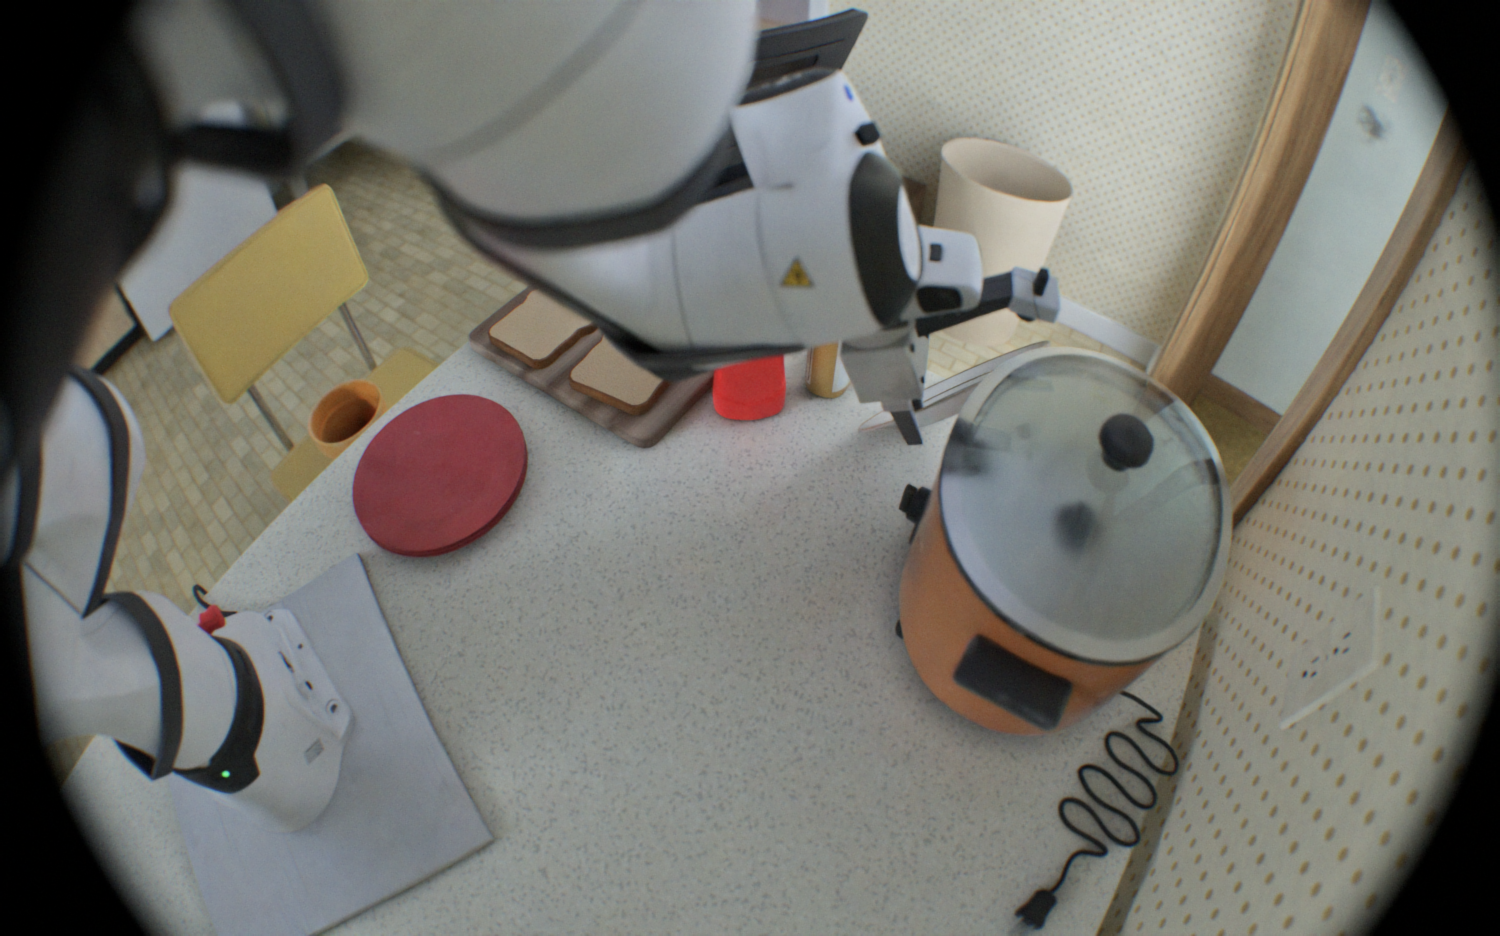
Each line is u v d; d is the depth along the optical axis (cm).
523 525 64.5
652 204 19.4
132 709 25.9
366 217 240.1
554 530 64.2
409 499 64.1
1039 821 47.4
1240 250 133.3
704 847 46.7
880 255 33.0
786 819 48.3
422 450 68.0
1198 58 123.6
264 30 6.9
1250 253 131.8
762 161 38.6
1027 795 48.9
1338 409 48.7
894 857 46.2
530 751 50.8
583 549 63.1
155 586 132.8
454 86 11.3
